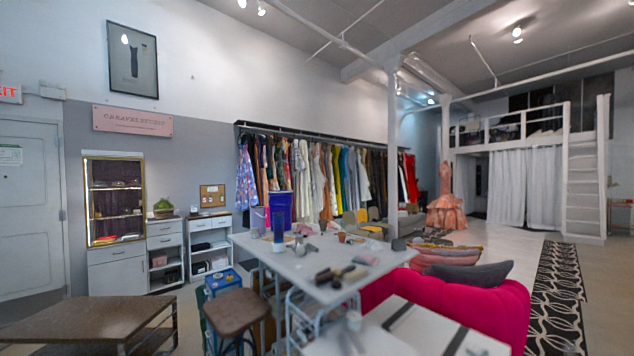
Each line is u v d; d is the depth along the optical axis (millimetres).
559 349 2030
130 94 3298
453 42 5319
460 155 8395
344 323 1089
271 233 2266
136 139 3365
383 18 4454
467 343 1166
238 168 4201
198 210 3954
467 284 1827
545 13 4438
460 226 6577
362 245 1742
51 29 2793
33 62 2700
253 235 2084
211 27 4068
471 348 1099
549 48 5687
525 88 8307
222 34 4201
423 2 4073
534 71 6945
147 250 3124
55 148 2824
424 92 6902
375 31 4842
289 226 2335
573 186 5978
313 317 2609
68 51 2891
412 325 1319
